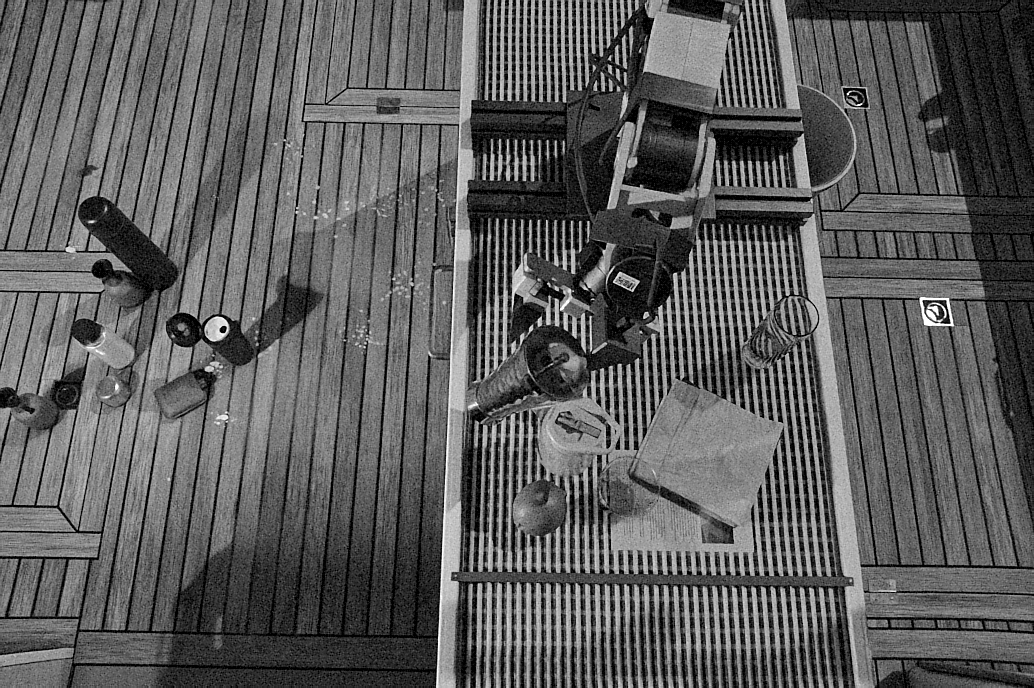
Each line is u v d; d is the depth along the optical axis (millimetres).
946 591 1621
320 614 1592
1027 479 1703
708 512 955
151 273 1745
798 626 920
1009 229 1910
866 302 1839
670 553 947
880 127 2005
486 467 979
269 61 2050
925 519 1671
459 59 2060
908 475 1702
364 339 1793
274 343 1787
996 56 2085
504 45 1199
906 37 2107
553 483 933
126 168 1937
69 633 1573
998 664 1575
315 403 1740
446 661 897
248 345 1730
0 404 1575
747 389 1018
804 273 1081
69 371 1759
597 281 738
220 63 2046
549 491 916
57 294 1821
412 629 1584
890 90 2045
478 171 1124
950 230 1907
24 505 1659
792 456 989
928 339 1810
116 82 2023
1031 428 1741
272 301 1822
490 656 906
